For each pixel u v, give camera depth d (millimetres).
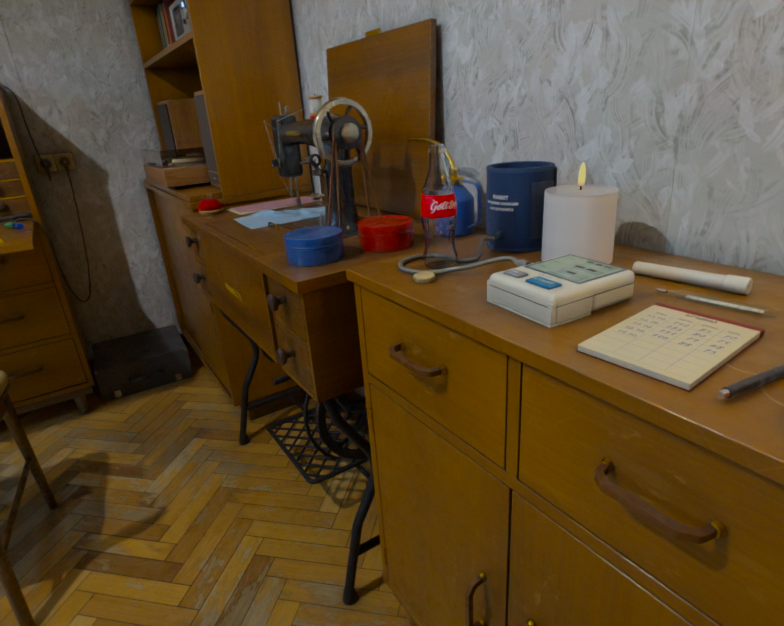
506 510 610
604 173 815
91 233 2194
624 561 471
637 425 420
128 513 1459
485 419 598
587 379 443
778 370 406
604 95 780
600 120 796
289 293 886
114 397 2081
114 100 2103
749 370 429
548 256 734
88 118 2073
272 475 1575
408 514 851
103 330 2329
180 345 2199
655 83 711
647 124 736
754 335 472
